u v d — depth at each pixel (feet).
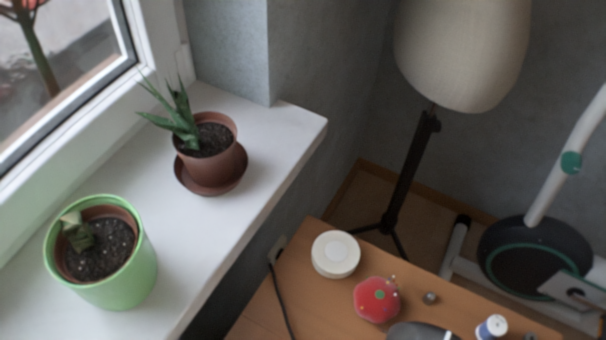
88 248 1.352
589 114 2.382
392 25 3.832
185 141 1.680
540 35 3.090
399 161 5.140
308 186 3.697
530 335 1.694
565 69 3.159
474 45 2.058
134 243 1.390
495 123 3.982
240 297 3.216
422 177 5.123
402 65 2.591
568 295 3.514
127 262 1.295
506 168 4.298
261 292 1.861
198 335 2.683
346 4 2.607
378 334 1.747
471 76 2.175
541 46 3.152
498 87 2.219
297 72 2.360
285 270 1.937
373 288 1.752
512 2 1.906
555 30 2.979
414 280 1.920
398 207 4.160
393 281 1.753
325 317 1.794
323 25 2.407
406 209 5.178
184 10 1.997
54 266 1.287
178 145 1.742
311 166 3.505
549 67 3.239
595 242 4.244
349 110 3.911
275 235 3.386
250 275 3.214
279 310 1.808
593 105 2.334
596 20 2.705
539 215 3.212
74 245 1.311
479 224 5.057
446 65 2.219
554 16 2.902
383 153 5.191
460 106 2.379
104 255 1.342
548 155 3.869
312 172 3.619
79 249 1.333
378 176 5.484
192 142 1.678
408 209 5.179
